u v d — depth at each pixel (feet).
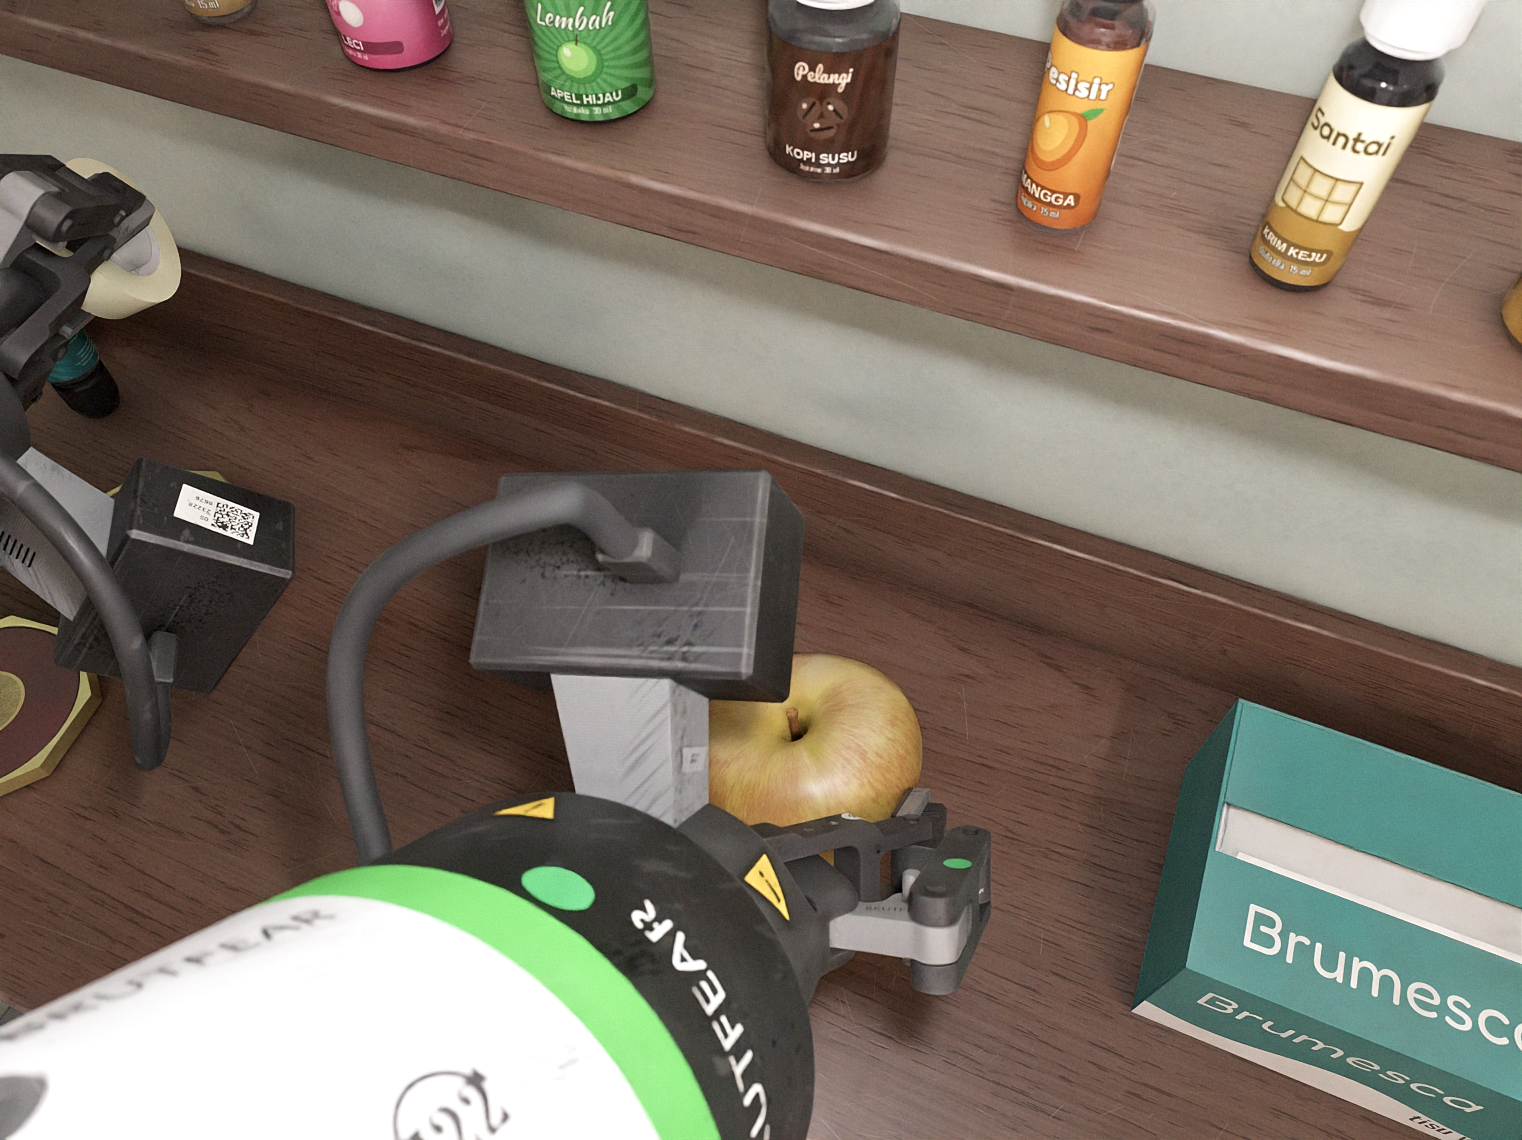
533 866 0.574
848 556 1.838
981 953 1.494
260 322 2.012
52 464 1.028
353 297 1.919
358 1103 0.370
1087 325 0.881
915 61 1.054
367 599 0.689
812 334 1.532
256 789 1.642
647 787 0.769
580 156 0.973
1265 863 1.321
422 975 0.443
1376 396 0.825
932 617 1.803
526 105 1.019
